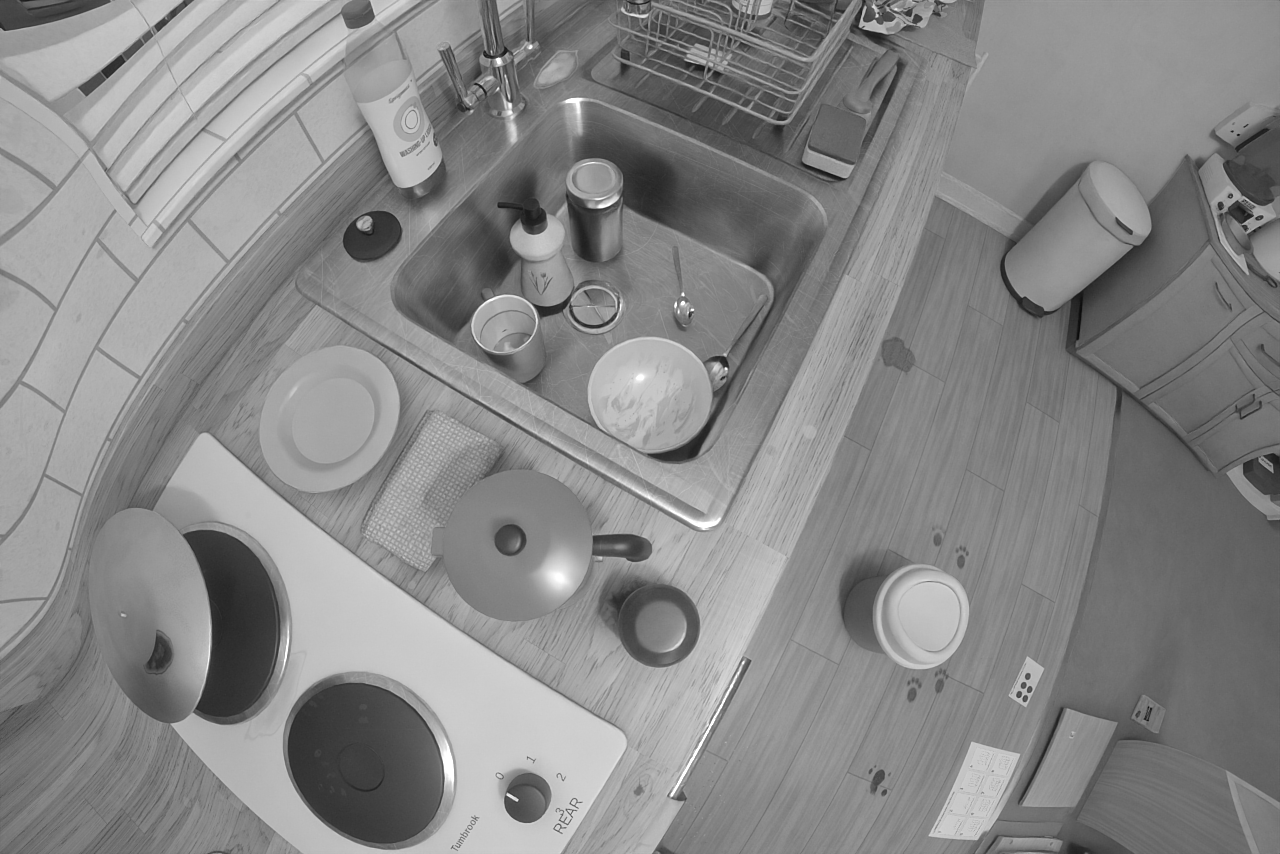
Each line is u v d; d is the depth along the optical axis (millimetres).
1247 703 1111
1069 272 1449
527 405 486
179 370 438
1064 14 1013
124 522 311
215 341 469
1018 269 1627
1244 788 755
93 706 322
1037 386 1561
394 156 505
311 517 437
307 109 451
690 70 683
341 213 552
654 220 777
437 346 503
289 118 437
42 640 299
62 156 216
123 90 269
